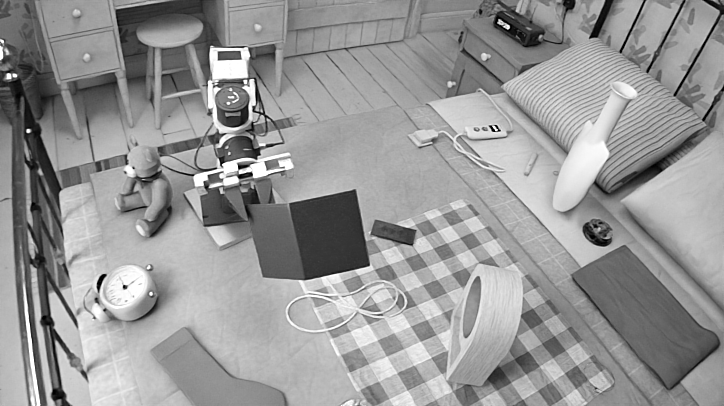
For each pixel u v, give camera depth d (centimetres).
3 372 139.5
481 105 168.7
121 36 239.1
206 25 252.0
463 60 214.5
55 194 121.0
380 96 270.4
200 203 120.2
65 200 118.4
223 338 98.0
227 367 93.8
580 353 104.9
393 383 95.8
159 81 216.1
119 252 108.7
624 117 146.2
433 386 96.3
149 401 86.5
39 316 155.5
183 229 115.9
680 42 159.4
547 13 210.4
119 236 111.8
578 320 111.3
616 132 143.3
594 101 152.7
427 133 149.4
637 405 97.0
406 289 112.1
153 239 112.7
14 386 137.2
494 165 146.3
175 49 258.7
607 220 136.7
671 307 116.3
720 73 149.3
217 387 89.6
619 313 113.5
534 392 97.4
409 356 100.4
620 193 148.4
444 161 144.9
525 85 164.5
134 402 86.7
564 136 152.6
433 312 108.6
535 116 163.1
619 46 183.1
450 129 158.2
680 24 157.3
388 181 136.1
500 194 140.1
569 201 128.6
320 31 284.2
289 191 128.9
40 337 150.4
